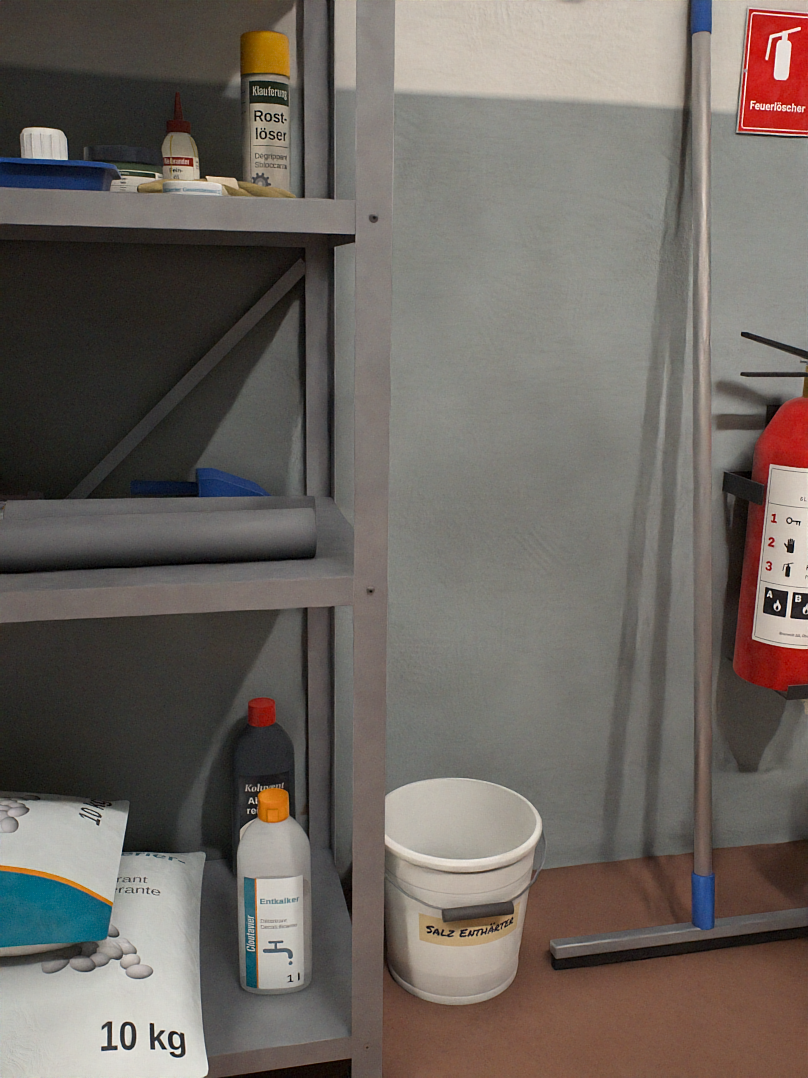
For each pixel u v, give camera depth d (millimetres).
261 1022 1171
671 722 1632
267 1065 1138
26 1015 1070
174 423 1351
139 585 980
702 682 1406
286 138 1186
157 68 1248
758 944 1456
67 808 1274
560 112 1364
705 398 1380
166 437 1353
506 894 1290
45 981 1102
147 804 1471
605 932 1477
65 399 1315
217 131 1279
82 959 1124
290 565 1060
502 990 1347
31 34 1209
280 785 1410
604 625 1565
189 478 1373
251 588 1004
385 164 934
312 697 1470
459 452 1447
